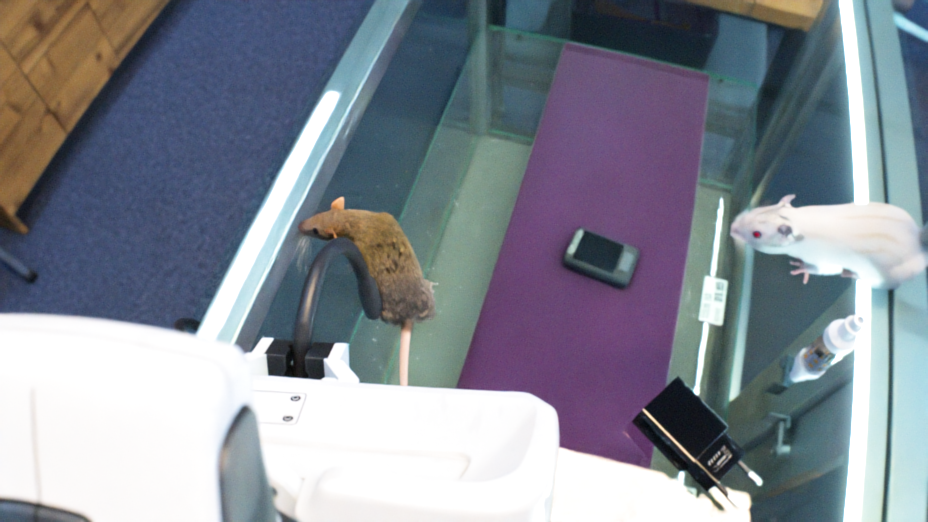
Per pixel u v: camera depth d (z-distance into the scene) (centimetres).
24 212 165.5
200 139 177.5
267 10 203.8
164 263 158.0
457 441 19.9
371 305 38.1
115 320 150.4
